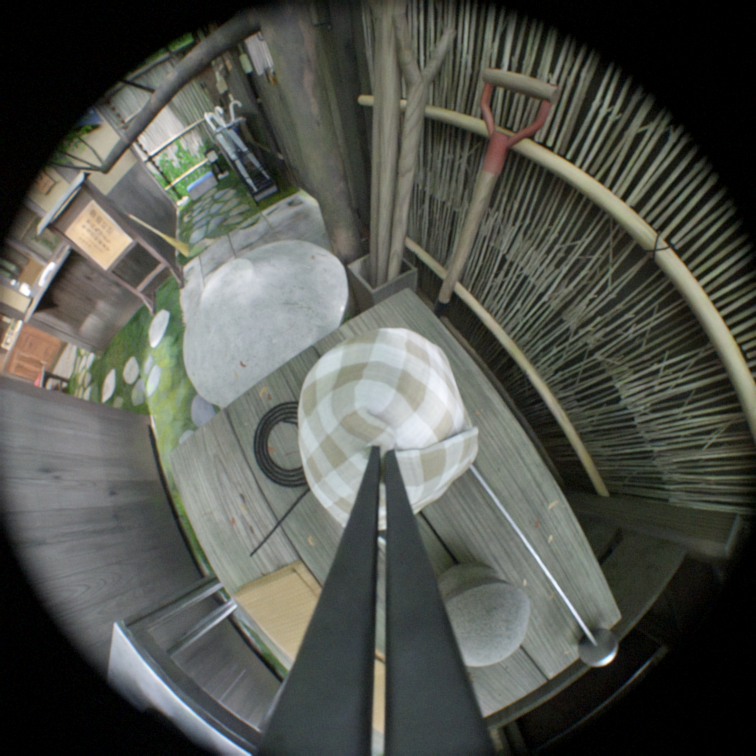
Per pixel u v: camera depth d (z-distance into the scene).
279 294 0.351
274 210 1.526
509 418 0.227
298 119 0.297
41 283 0.513
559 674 0.134
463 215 0.525
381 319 0.271
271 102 0.741
